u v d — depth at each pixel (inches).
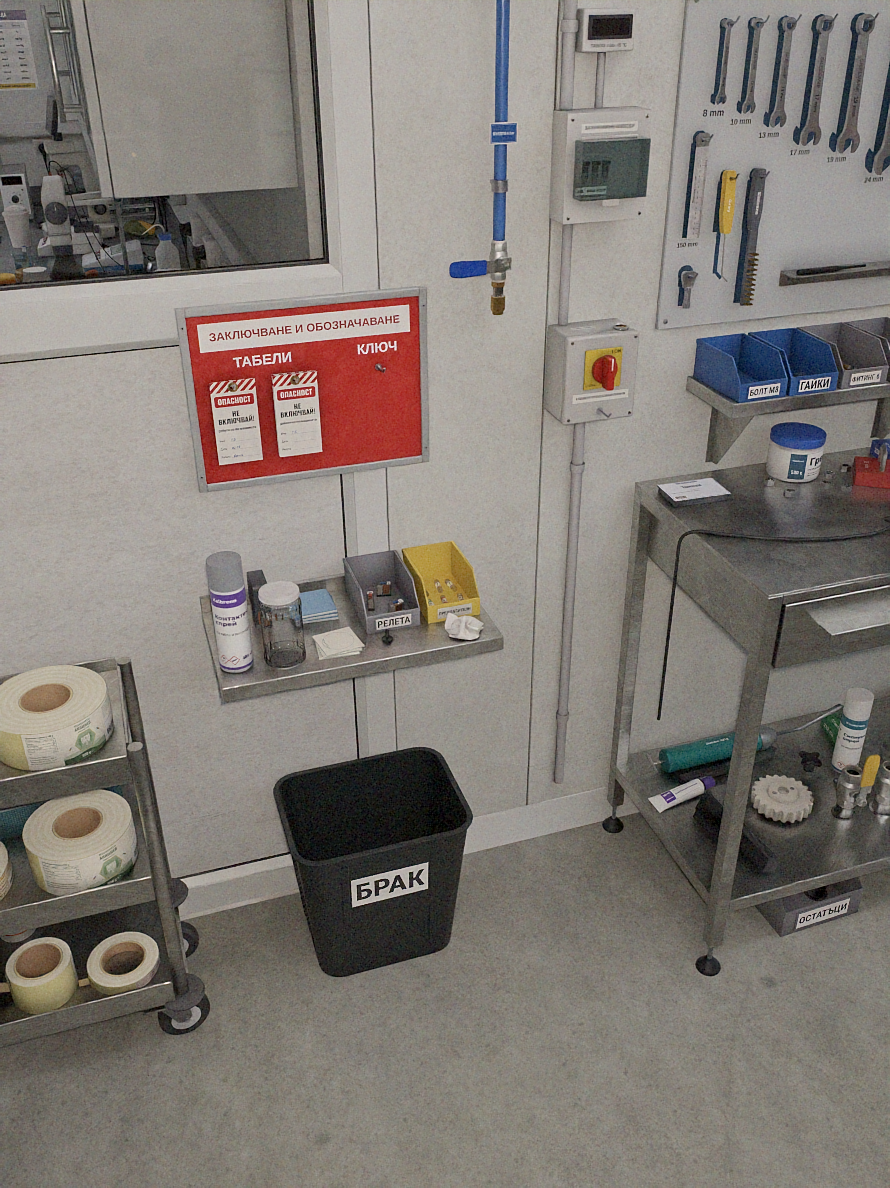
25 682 70.10
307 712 87.56
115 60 64.66
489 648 75.60
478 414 78.43
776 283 80.46
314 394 72.42
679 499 80.29
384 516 80.04
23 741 65.70
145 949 79.57
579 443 81.12
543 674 92.35
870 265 81.24
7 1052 81.34
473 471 80.58
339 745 90.23
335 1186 72.22
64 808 74.21
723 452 84.99
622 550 88.59
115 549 75.57
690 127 72.53
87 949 80.79
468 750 93.83
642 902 93.88
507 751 95.34
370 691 87.41
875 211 80.16
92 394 69.93
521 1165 73.39
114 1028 83.11
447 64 66.21
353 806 90.10
